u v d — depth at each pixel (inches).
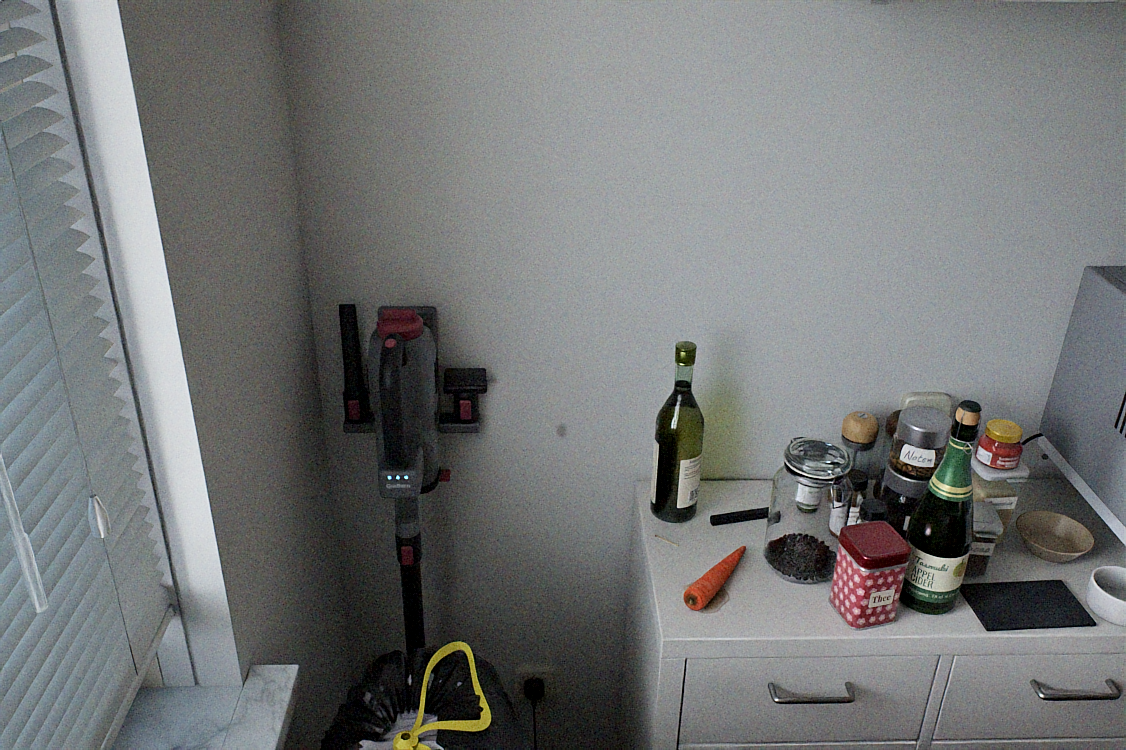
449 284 59.76
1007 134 56.58
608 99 54.89
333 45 53.06
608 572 70.53
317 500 62.02
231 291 44.01
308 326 59.47
